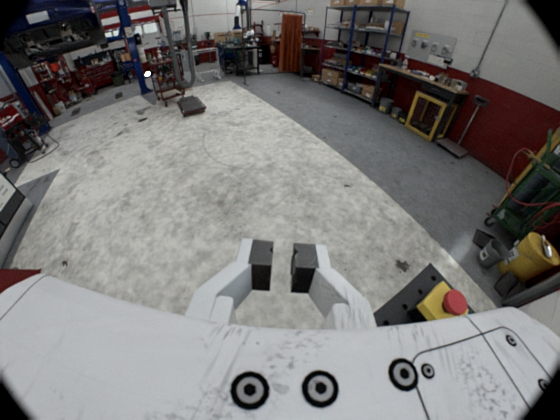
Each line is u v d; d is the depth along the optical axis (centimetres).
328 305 7.2
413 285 32.4
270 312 106.2
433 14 207.4
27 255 115.4
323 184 183.4
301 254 8.3
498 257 104.0
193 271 122.2
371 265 126.3
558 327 46.1
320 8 397.9
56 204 161.5
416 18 233.0
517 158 186.5
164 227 146.1
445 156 239.6
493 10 140.5
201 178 187.9
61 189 179.5
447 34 206.1
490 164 225.7
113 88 630.5
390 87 343.9
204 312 5.5
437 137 272.8
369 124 292.4
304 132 257.5
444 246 134.4
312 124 277.5
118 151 234.5
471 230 144.9
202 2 668.6
